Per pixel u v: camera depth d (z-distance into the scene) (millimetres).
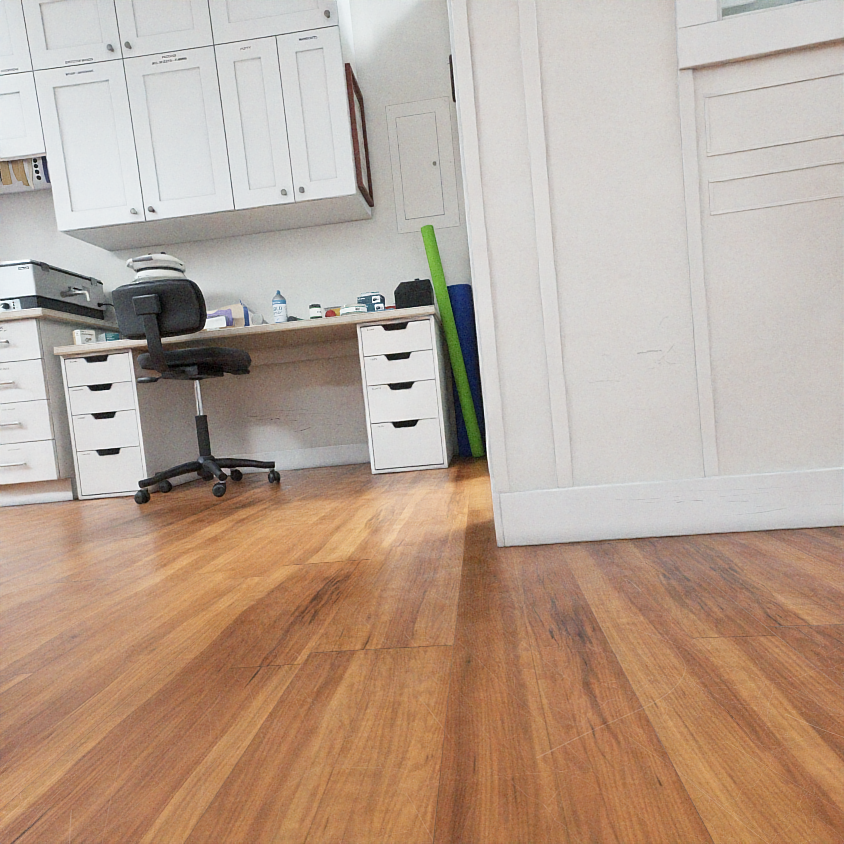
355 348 3142
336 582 1055
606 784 463
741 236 1115
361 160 2932
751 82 1100
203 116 2818
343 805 468
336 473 2832
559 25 1128
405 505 1767
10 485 2852
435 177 3092
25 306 2767
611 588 889
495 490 1184
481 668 671
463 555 1149
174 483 2968
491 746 524
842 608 750
